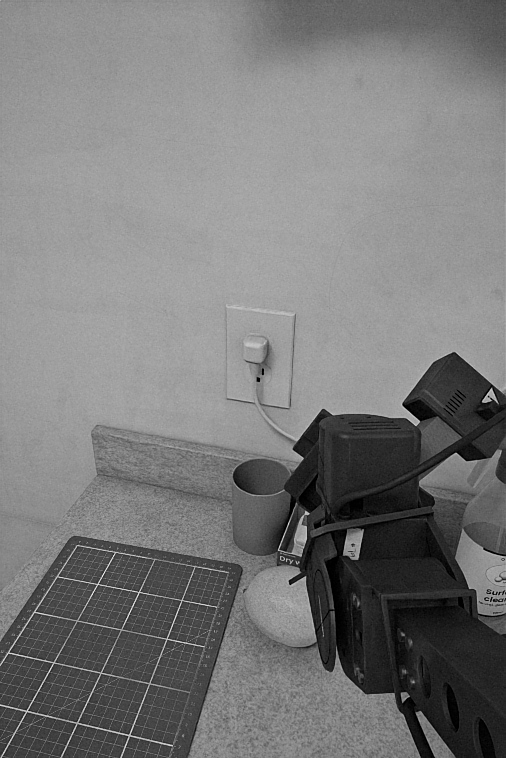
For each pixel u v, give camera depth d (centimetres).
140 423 80.5
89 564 69.4
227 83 57.2
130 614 63.4
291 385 71.0
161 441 79.1
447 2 49.4
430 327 62.9
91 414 82.2
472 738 19.6
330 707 55.1
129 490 81.6
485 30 49.6
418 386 43.5
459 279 59.7
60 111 63.1
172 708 54.5
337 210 59.9
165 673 57.5
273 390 71.5
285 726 53.5
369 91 54.1
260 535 69.7
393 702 55.6
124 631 61.6
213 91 57.9
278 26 53.7
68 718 53.5
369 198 58.5
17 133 65.7
